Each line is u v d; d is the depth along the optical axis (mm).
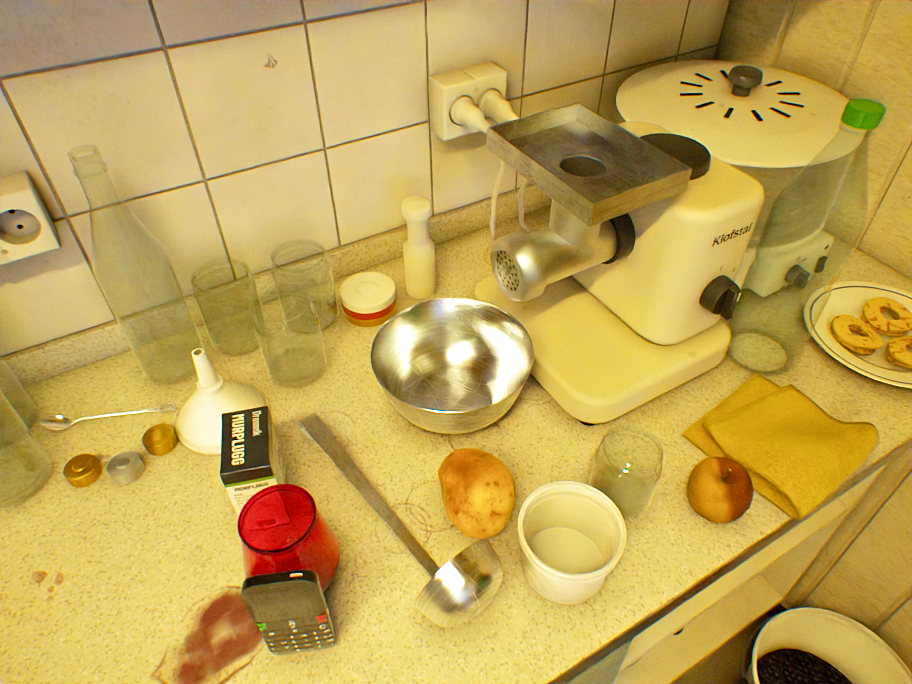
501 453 717
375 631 578
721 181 680
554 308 816
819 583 1320
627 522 655
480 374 797
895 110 877
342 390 785
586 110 697
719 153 777
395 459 712
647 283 723
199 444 712
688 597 622
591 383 724
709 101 852
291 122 772
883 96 883
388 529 650
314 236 886
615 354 757
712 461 651
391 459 712
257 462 588
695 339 775
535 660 560
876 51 871
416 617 587
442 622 538
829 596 1308
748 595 1401
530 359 712
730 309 705
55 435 737
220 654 563
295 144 792
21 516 662
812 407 744
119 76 651
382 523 655
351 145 832
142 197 737
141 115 683
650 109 851
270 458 597
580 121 712
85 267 749
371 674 552
